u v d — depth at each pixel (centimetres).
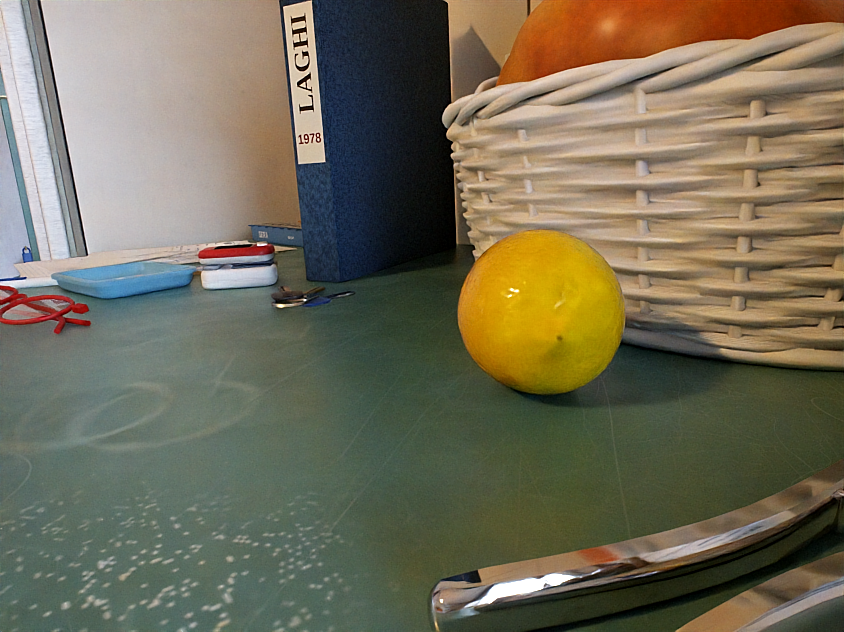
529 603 10.4
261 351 30.0
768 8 24.2
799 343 23.1
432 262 58.7
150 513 15.4
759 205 21.8
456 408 21.3
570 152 26.4
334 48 46.4
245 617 11.5
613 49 26.5
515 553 13.0
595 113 24.9
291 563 13.1
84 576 13.0
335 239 48.6
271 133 95.9
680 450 17.3
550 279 18.8
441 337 30.9
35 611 12.0
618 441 18.1
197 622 11.4
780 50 19.5
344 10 47.2
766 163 20.9
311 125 47.0
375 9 51.2
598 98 24.6
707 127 21.6
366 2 49.9
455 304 38.8
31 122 77.5
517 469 16.7
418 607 11.5
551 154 27.4
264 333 33.7
